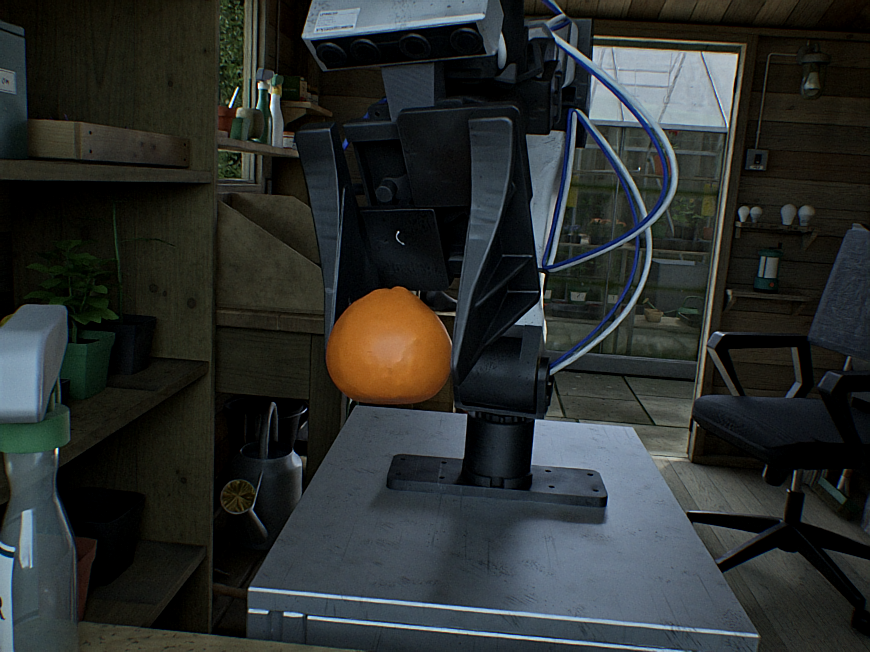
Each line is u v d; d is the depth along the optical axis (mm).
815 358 3356
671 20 3128
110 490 1352
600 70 564
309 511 655
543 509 691
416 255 422
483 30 345
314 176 390
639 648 522
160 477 1402
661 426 3952
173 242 1323
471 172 362
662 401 4436
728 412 2347
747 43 3110
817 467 2128
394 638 531
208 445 1384
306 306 1414
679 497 3031
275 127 2556
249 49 2654
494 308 393
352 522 640
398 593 534
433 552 597
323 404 1427
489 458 706
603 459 831
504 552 604
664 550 626
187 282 1334
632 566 595
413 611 524
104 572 1253
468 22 343
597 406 4244
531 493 704
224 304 1422
